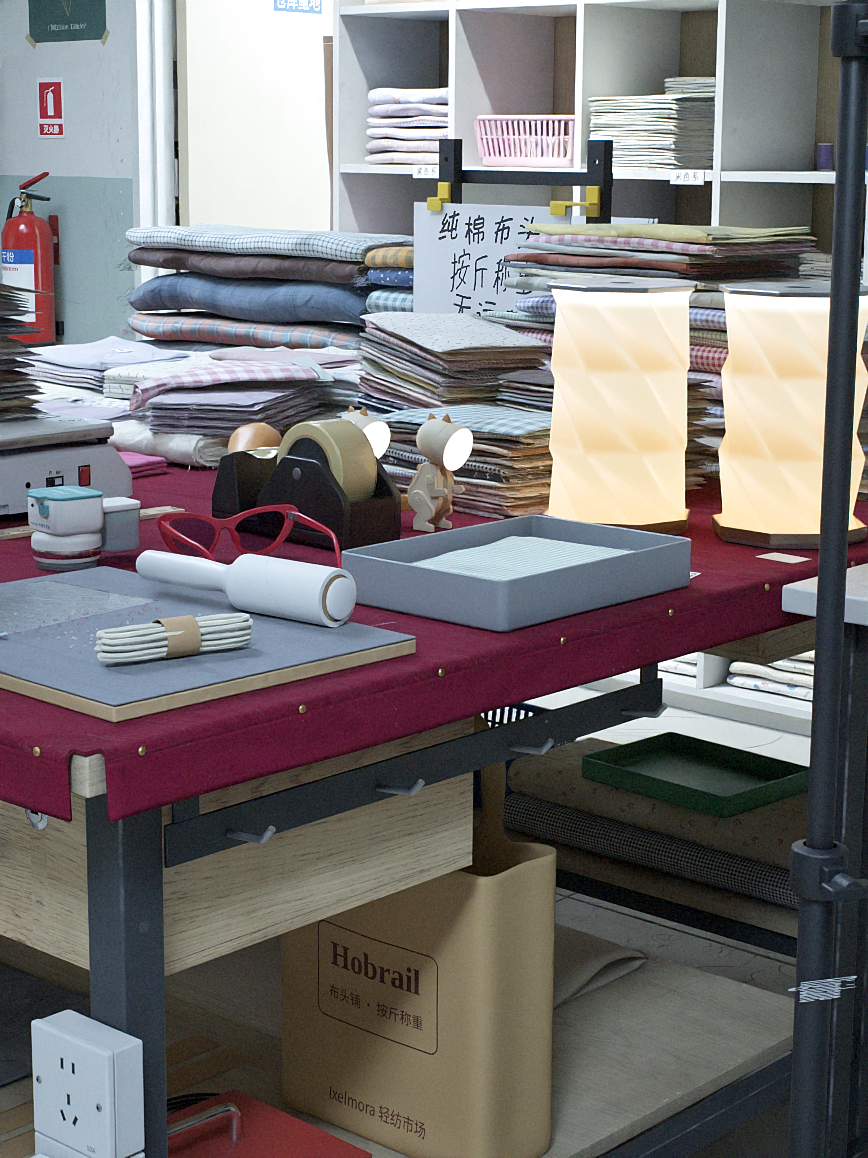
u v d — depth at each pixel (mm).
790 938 2672
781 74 4336
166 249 3671
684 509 2276
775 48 4308
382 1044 2034
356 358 3176
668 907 2795
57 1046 1543
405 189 5084
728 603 1965
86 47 5976
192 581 1817
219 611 1793
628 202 4590
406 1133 2032
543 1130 2032
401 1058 2020
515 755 1833
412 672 1657
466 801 1856
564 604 1834
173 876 1610
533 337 2802
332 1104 2096
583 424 2201
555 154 4545
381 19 4946
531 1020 2000
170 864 1552
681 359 2207
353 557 1881
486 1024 1948
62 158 6113
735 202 4279
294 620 1762
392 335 2702
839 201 1379
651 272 2632
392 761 1716
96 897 1547
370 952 2024
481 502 2333
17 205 6076
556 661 1786
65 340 6220
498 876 1928
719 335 2565
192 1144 1863
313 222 6370
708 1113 2177
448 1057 1978
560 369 2210
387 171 4816
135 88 5858
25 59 6160
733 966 3101
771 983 3046
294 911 1714
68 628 1727
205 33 5942
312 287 3444
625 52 4512
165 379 2707
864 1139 2183
